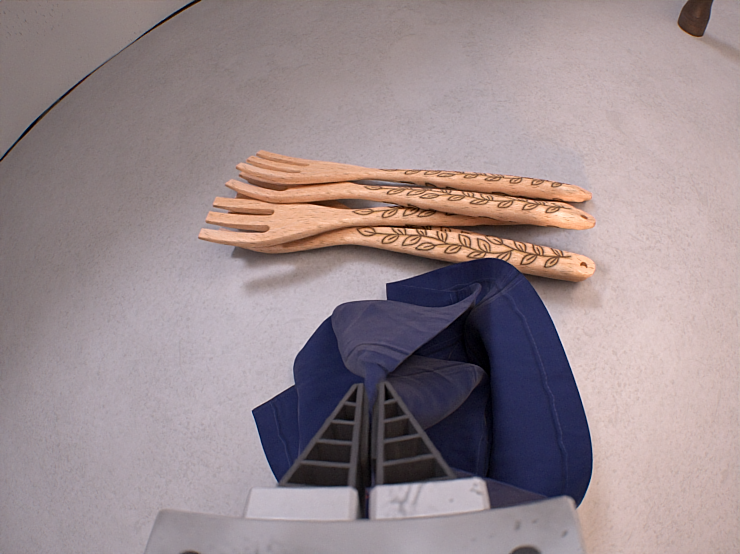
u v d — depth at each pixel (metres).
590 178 0.375
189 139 0.476
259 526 0.079
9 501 0.317
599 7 0.501
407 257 0.369
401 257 0.370
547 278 0.342
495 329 0.276
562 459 0.230
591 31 0.472
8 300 0.432
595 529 0.255
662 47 0.452
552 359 0.259
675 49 0.450
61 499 0.316
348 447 0.120
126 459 0.328
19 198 0.515
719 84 0.413
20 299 0.427
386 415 0.137
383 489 0.098
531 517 0.074
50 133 0.570
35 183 0.518
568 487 0.214
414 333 0.200
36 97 0.582
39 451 0.340
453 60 0.466
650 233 0.343
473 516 0.077
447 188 0.377
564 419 0.241
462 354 0.327
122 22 0.592
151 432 0.336
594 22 0.482
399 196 0.355
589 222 0.307
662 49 0.450
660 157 0.375
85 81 0.618
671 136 0.384
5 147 0.593
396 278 0.363
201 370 0.354
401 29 0.506
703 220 0.338
